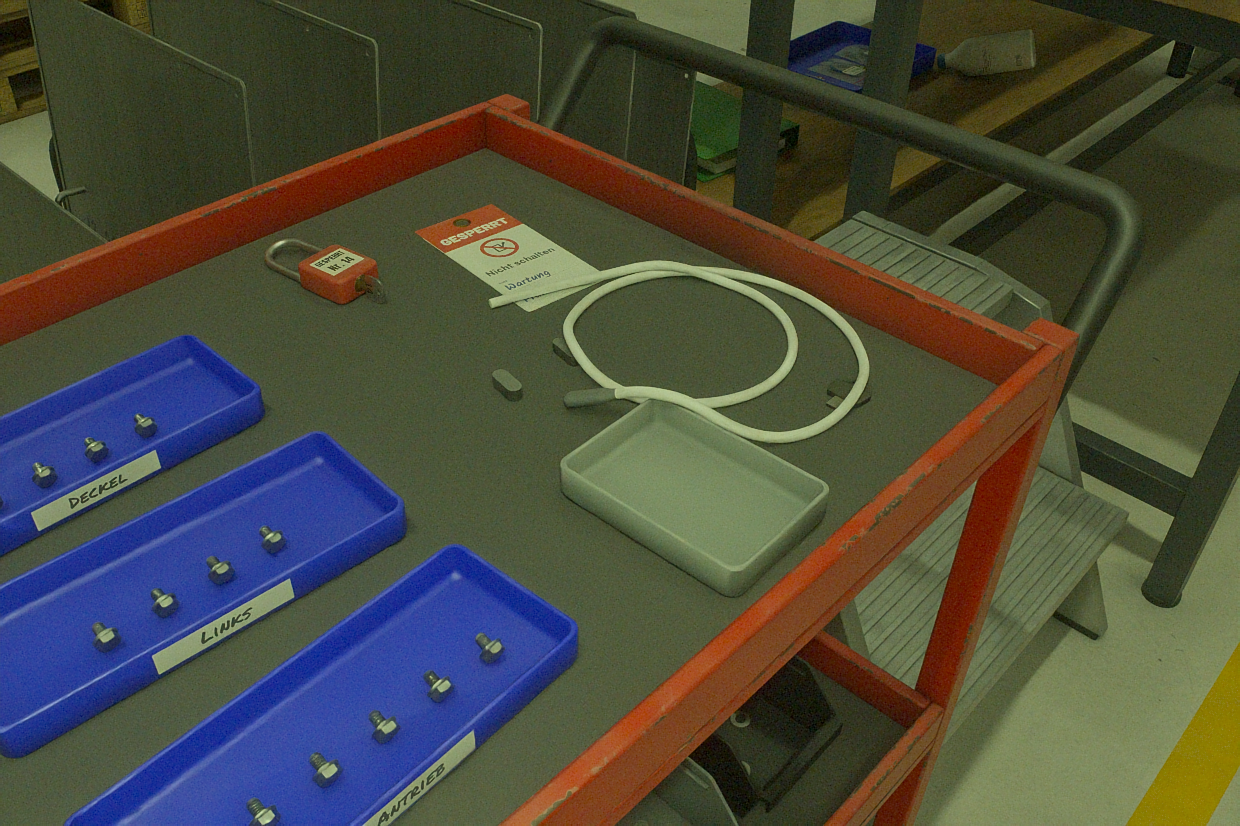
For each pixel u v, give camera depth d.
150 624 0.513
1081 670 1.574
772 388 0.674
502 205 0.853
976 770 1.440
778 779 0.809
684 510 0.583
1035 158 0.740
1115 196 0.707
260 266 0.775
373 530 0.544
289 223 0.820
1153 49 3.141
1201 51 3.448
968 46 2.711
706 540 0.566
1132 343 2.241
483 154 0.923
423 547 0.562
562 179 0.884
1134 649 1.605
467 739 0.454
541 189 0.875
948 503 0.611
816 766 0.864
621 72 1.448
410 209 0.845
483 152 0.926
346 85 1.299
